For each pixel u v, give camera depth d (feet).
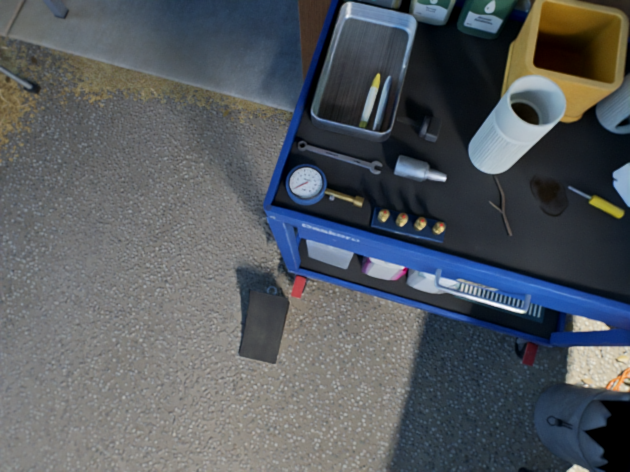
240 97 5.733
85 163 5.511
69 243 5.286
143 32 5.928
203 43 5.890
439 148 2.719
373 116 2.758
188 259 5.233
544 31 2.677
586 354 4.981
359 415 4.831
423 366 4.955
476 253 2.568
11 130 5.612
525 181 2.671
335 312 5.082
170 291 5.143
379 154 2.710
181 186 5.442
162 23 5.961
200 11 6.005
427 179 2.673
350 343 5.001
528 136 2.207
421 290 4.547
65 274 5.198
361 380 4.911
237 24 5.959
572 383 4.816
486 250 2.572
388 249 2.639
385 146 2.722
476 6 2.667
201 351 4.983
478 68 2.848
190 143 5.570
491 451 4.759
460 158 2.704
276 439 4.780
